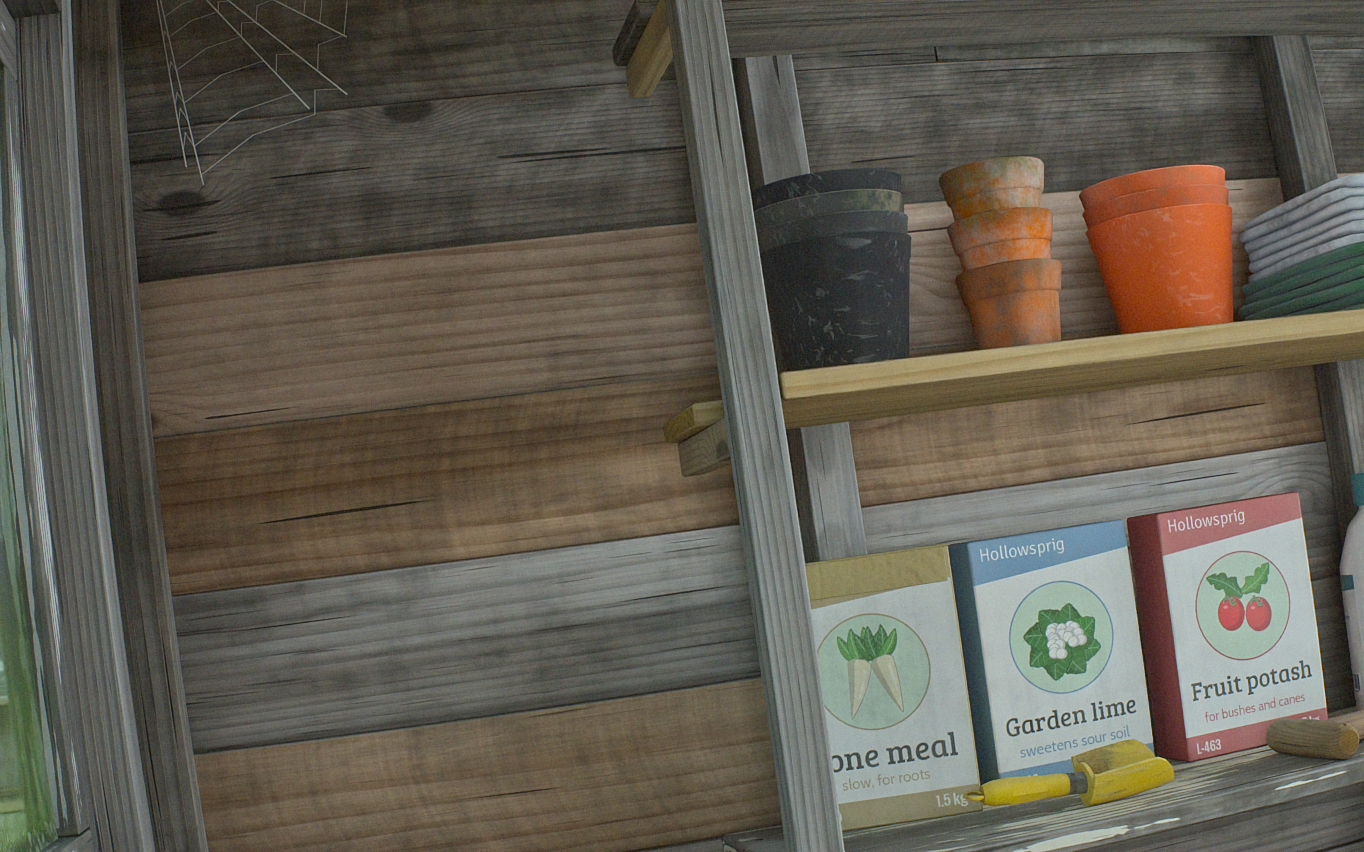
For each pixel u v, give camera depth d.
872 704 1.340
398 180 1.465
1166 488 1.577
